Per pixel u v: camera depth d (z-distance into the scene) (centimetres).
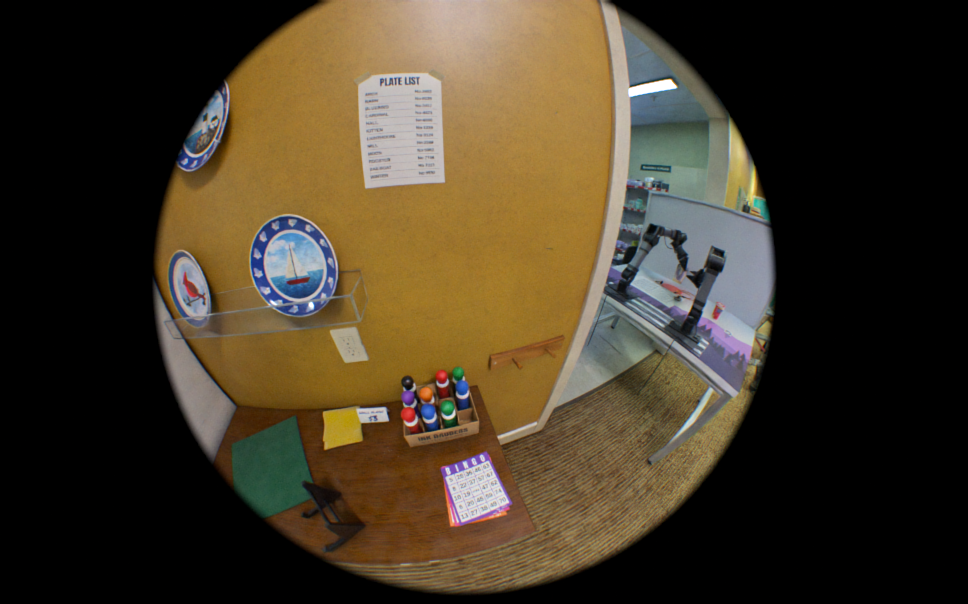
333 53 18.7
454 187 35.9
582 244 50.2
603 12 19.2
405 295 42.8
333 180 29.4
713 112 50.6
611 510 50.5
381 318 43.6
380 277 39.6
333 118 24.8
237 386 39.4
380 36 19.5
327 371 46.0
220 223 23.9
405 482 33.5
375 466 36.1
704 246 90.0
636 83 115.5
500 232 42.4
